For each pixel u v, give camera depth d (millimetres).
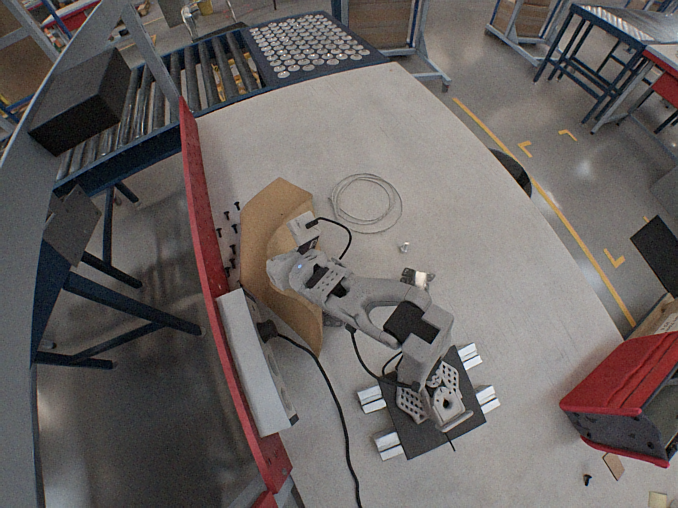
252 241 525
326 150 683
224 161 684
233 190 639
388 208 594
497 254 547
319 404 437
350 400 439
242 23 1742
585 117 1988
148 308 937
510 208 598
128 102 883
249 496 254
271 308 505
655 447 233
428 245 561
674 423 249
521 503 338
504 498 345
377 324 496
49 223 553
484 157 669
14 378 85
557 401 410
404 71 857
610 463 343
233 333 399
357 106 763
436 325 211
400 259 550
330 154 677
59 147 152
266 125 739
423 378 245
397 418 384
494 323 485
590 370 427
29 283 112
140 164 855
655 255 1450
